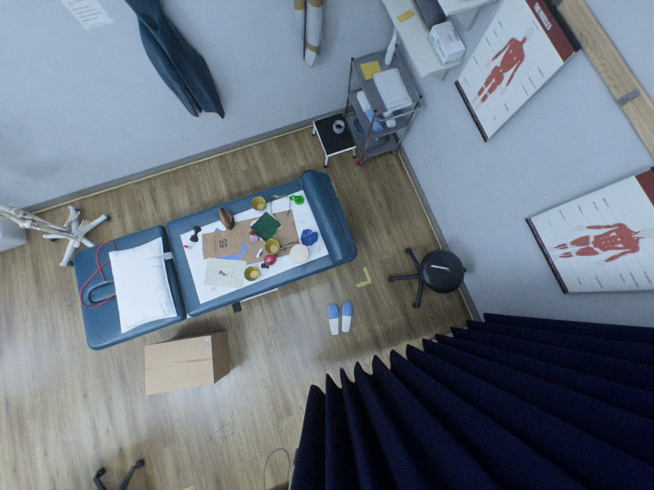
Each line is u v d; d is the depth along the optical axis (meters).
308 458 1.022
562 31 1.028
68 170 2.323
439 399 1.117
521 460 0.653
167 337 2.435
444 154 2.080
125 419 2.303
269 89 2.240
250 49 1.864
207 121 2.337
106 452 2.254
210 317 2.470
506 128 1.467
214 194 2.704
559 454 0.688
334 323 2.452
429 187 2.465
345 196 2.702
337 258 1.779
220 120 2.376
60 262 2.568
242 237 1.872
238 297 1.804
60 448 2.259
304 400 2.334
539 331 1.347
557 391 0.834
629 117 0.948
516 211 1.591
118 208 2.674
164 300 1.716
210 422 2.299
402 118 2.374
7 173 2.141
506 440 0.714
